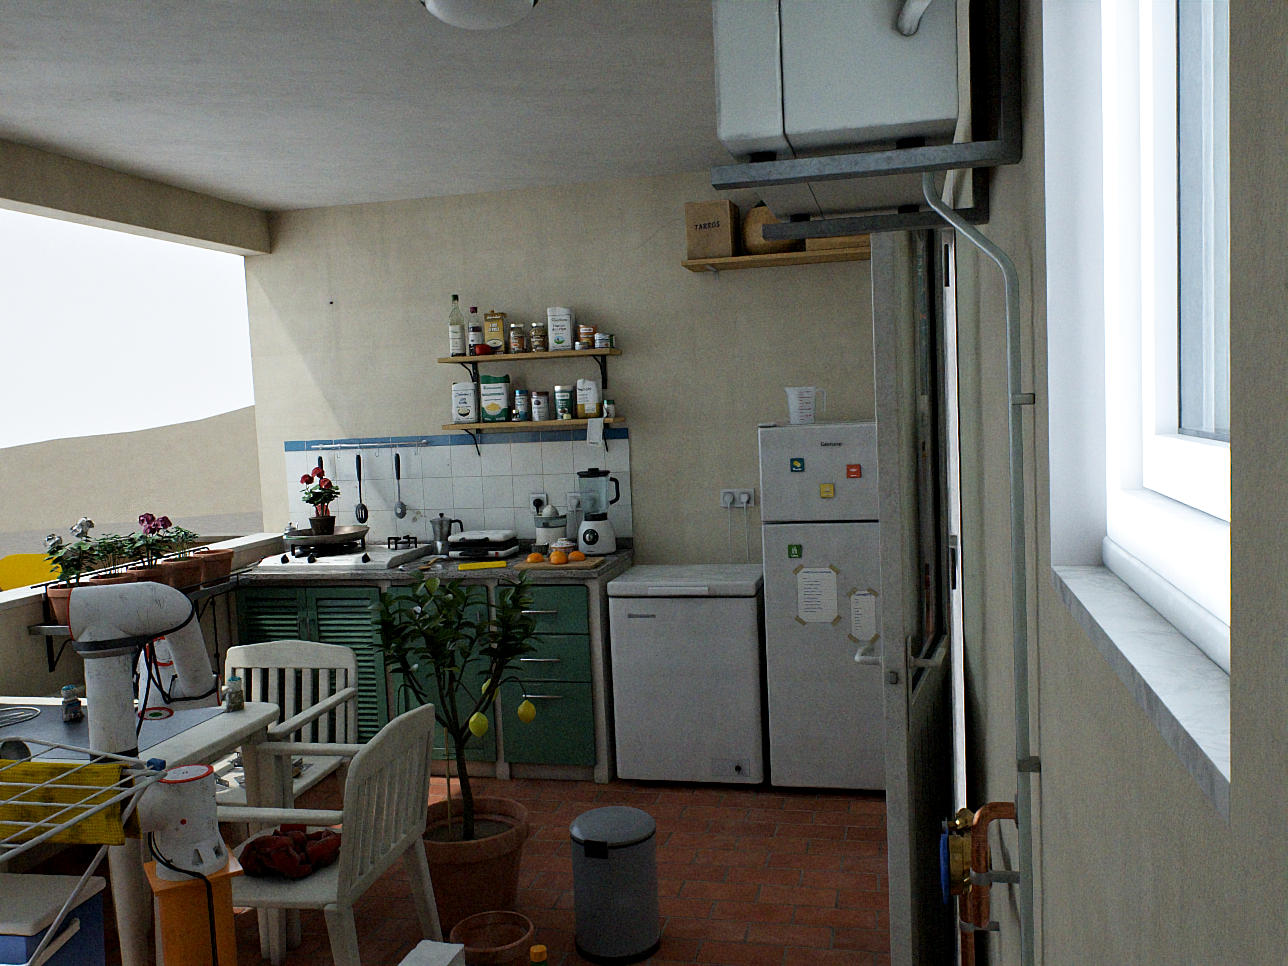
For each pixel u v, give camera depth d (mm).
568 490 5038
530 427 5060
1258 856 442
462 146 4113
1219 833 498
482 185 4859
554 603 4485
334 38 2860
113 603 2326
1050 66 1020
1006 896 1690
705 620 4319
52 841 2163
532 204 4961
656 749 4414
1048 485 1064
